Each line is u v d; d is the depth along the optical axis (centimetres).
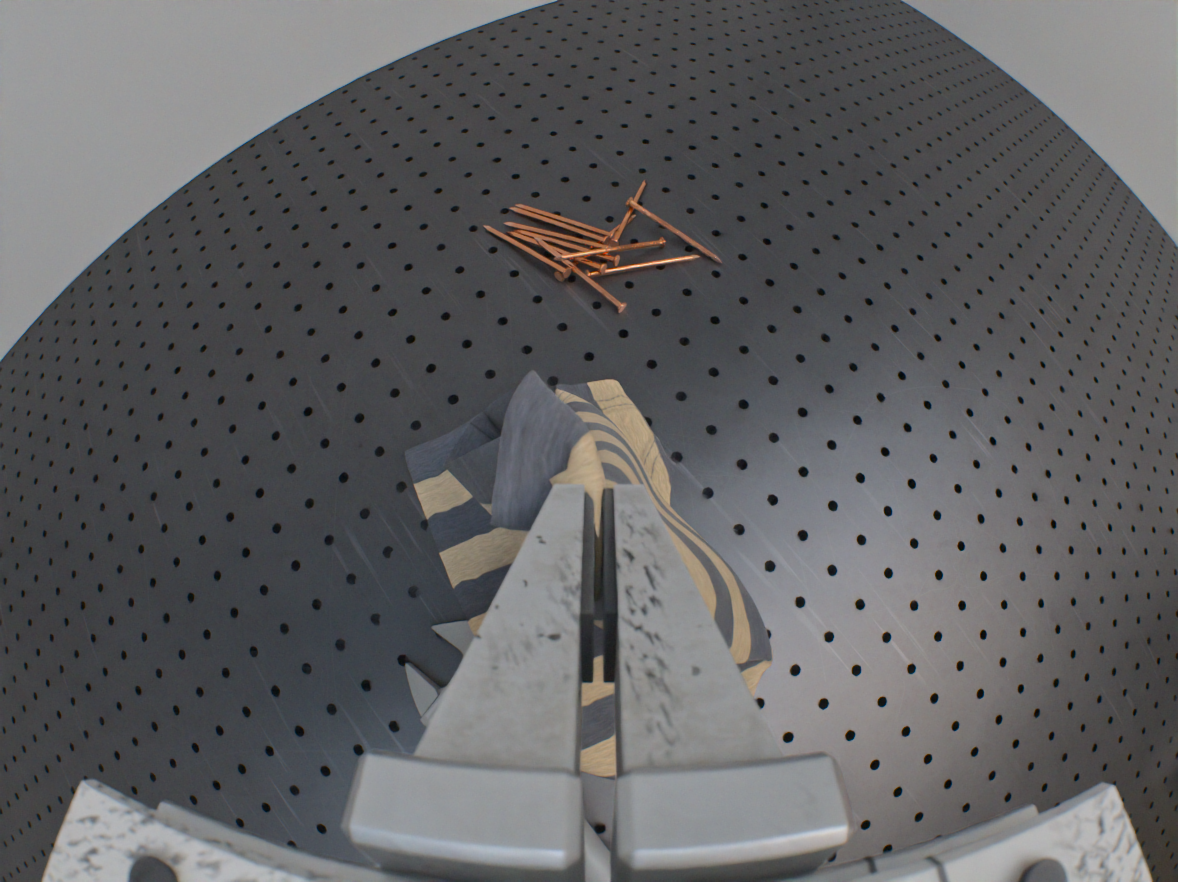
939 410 31.5
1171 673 24.0
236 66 33.2
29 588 24.5
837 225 36.7
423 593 26.9
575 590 8.1
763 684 25.6
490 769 5.0
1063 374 33.1
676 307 33.4
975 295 35.2
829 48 47.5
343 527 27.9
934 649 26.0
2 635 22.7
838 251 35.8
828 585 27.5
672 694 6.4
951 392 32.0
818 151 39.9
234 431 30.4
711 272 34.7
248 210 36.6
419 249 34.8
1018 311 35.0
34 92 19.4
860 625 26.7
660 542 9.2
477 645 7.1
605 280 34.0
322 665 25.2
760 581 27.5
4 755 18.8
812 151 39.8
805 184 38.8
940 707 24.8
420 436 30.0
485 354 31.9
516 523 11.5
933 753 23.8
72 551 26.0
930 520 28.8
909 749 24.0
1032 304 35.4
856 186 38.6
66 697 22.1
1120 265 38.9
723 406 31.1
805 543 28.3
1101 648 25.6
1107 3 30.8
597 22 46.9
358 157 38.5
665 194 37.0
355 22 37.7
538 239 33.8
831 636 26.8
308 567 27.0
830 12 52.1
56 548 25.9
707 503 29.0
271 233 35.6
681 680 6.6
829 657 26.1
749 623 22.8
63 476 27.9
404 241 35.0
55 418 29.6
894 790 23.8
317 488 28.7
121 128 28.9
